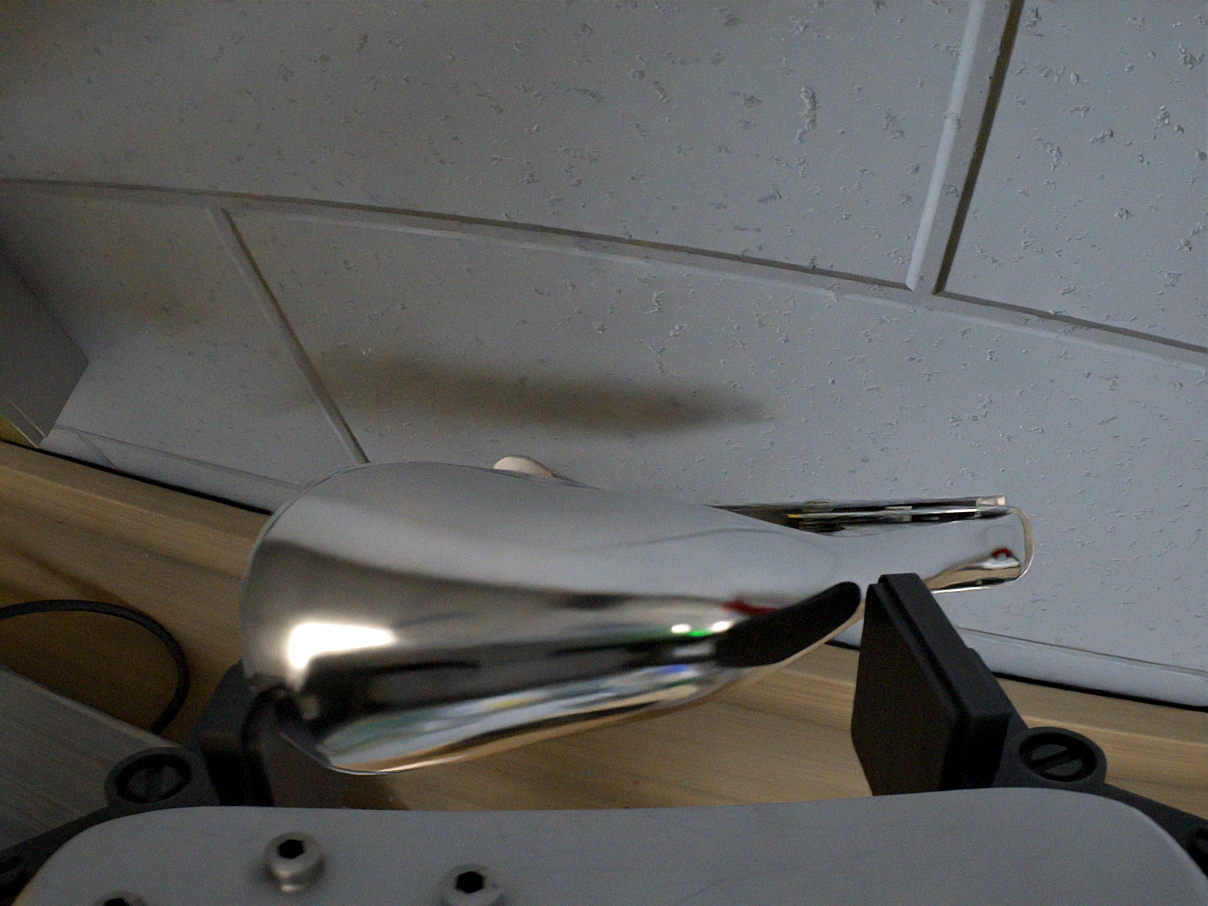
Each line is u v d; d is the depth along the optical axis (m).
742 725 0.485
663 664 0.114
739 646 0.118
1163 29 0.138
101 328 0.353
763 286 0.232
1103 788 0.097
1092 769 0.095
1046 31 0.148
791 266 0.223
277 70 0.207
